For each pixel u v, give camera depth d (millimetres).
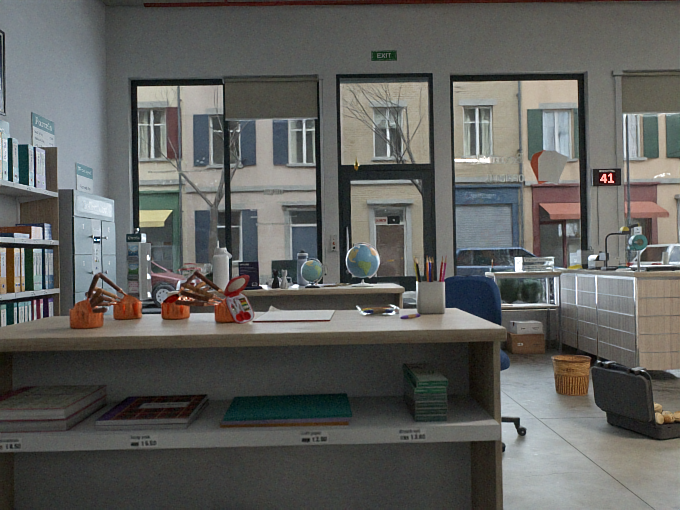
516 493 2819
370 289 3349
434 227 7104
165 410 1458
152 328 1538
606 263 5874
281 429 1364
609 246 7133
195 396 1601
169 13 7073
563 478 2996
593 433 3735
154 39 7068
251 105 7146
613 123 7143
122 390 1660
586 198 7249
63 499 1656
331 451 1668
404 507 1670
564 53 7140
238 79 7106
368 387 1670
